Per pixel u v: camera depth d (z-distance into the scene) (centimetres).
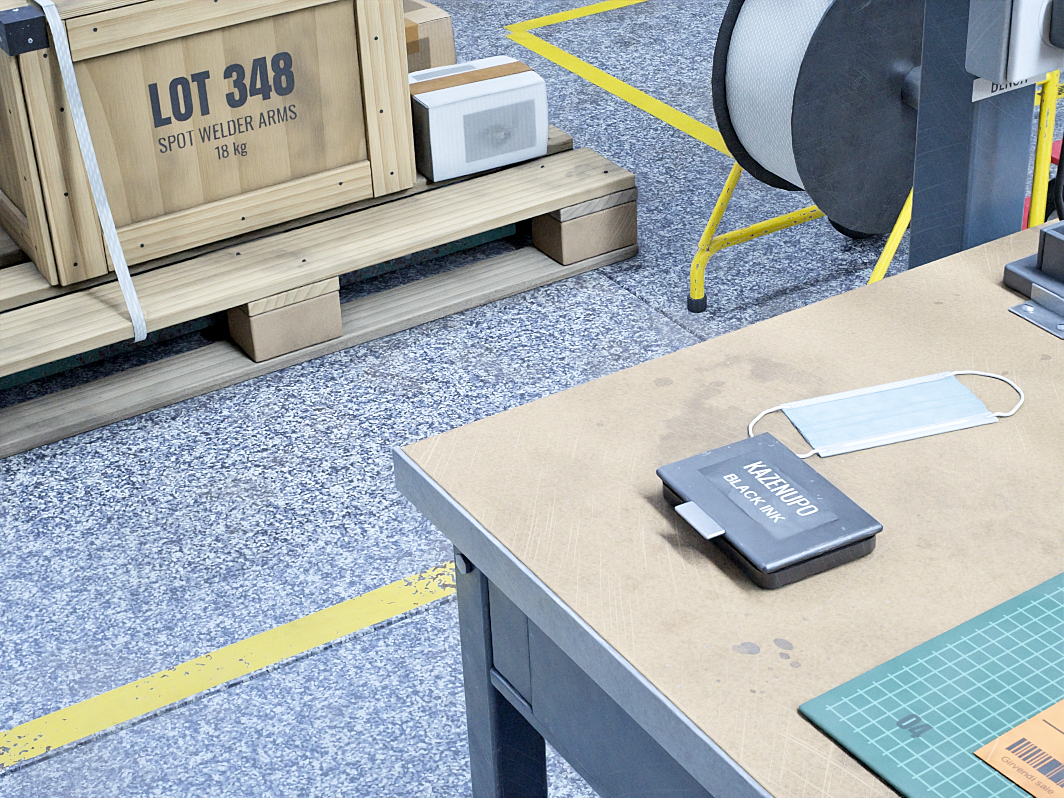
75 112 253.2
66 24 252.1
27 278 271.7
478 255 304.2
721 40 254.7
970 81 128.0
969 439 109.6
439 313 285.2
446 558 232.0
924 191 135.8
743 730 88.5
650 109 354.5
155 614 224.6
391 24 278.4
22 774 200.8
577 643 97.1
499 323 283.9
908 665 91.4
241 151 275.6
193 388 267.7
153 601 226.8
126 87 261.7
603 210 293.8
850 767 86.0
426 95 291.6
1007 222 135.2
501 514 104.9
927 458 108.0
